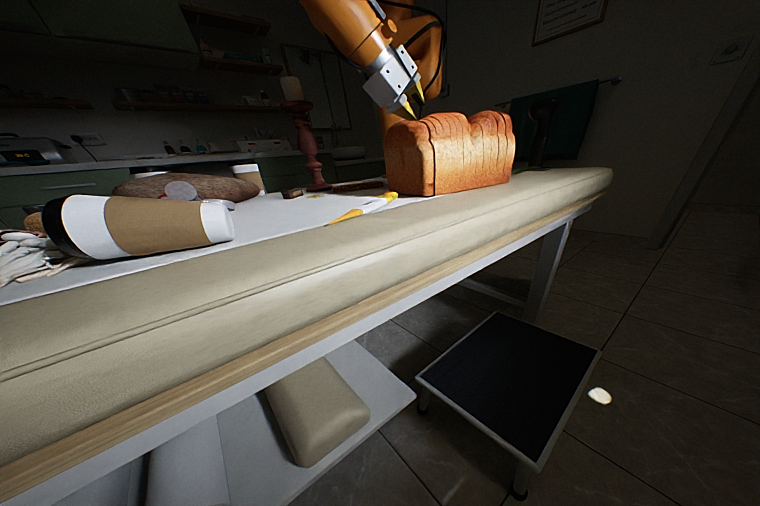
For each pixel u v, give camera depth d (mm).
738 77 1003
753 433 543
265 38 1834
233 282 159
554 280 1216
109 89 1488
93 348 117
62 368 112
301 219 311
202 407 178
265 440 419
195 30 1608
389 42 374
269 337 169
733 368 692
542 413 461
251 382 196
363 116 2527
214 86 1765
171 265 195
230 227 236
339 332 236
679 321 880
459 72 1782
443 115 355
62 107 1389
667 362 728
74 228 170
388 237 223
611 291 1087
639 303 993
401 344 897
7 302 153
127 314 132
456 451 562
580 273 1257
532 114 576
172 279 168
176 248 212
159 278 172
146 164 1351
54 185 1195
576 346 603
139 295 150
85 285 172
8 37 1127
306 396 419
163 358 132
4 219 1145
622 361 746
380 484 517
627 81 1223
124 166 1304
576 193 454
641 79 1188
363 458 565
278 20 1840
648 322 889
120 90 1447
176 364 137
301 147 572
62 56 1332
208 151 1871
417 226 245
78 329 122
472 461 541
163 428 166
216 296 149
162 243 200
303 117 546
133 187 368
